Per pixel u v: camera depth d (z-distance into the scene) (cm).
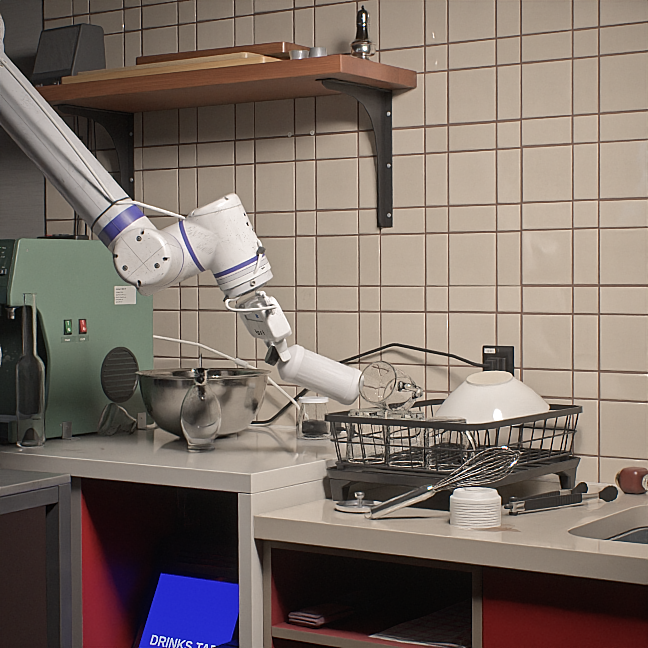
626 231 282.0
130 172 352.0
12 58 374.9
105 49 355.9
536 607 225.3
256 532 252.2
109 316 319.2
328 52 319.4
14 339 312.5
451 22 302.1
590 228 286.3
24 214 374.2
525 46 292.8
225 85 301.7
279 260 328.4
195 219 259.8
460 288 302.7
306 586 262.7
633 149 280.7
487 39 297.7
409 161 308.7
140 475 266.0
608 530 250.3
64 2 363.0
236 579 280.2
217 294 338.7
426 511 255.4
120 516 285.2
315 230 322.8
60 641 256.8
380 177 310.3
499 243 297.4
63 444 297.9
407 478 256.8
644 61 278.9
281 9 326.2
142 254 245.4
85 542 277.2
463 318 302.5
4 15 376.1
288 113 325.9
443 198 304.4
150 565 292.8
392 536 236.7
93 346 315.2
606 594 218.7
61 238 325.4
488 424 250.7
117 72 317.3
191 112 341.4
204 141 339.6
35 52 370.3
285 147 326.6
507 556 225.1
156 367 349.8
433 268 306.2
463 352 302.8
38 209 371.3
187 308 343.8
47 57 342.0
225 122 335.9
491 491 242.4
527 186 293.5
